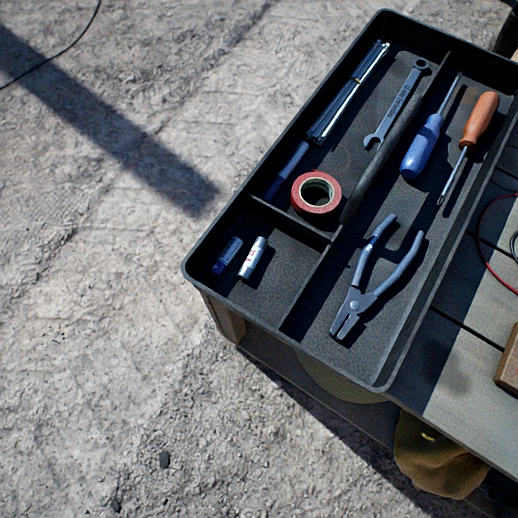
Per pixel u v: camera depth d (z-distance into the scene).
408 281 0.419
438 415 0.371
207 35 1.209
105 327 0.855
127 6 1.253
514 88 0.516
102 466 0.753
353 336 0.395
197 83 1.131
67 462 0.754
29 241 0.929
